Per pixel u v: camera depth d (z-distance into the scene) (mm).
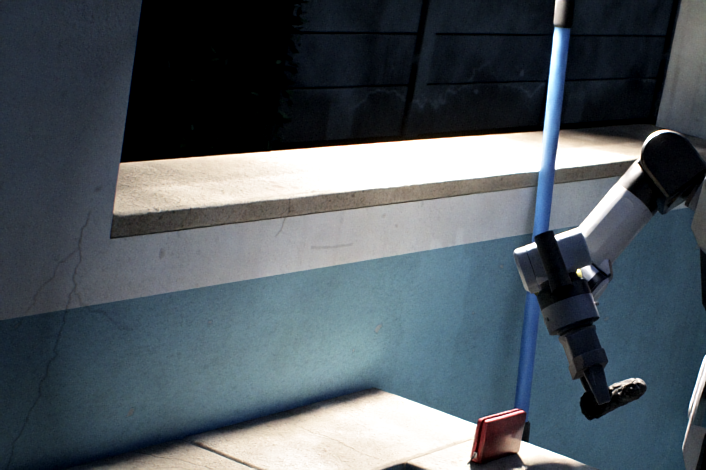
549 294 3168
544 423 4284
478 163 3842
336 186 3356
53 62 2664
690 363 4901
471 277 3822
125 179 3092
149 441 3086
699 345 4918
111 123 2799
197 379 3149
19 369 2779
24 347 2775
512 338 4042
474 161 3856
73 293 2832
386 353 3628
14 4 2571
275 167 3416
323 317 3413
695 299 4812
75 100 2722
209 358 3160
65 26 2664
